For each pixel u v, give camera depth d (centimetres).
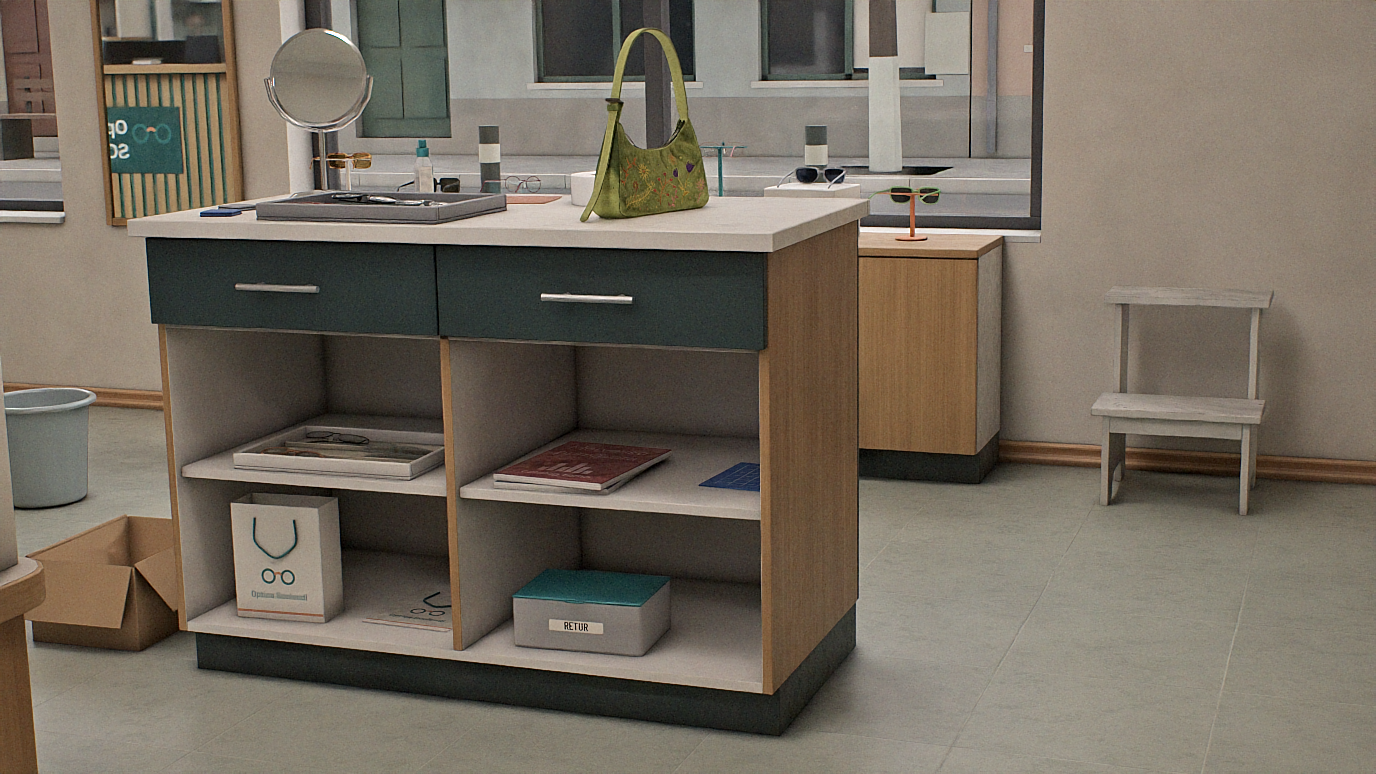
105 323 602.8
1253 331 456.8
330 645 335.1
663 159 324.2
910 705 325.8
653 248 295.2
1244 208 474.3
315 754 308.5
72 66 589.2
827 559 334.6
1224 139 472.9
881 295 475.6
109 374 605.9
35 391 490.7
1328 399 475.7
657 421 363.2
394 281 314.7
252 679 345.2
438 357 377.4
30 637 372.1
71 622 359.8
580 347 366.0
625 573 370.8
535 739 313.3
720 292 294.8
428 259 311.7
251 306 325.4
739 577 363.3
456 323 312.0
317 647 341.5
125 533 397.3
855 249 342.7
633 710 321.2
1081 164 486.4
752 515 303.6
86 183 595.4
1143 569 404.4
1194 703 324.3
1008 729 313.8
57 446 472.1
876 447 483.5
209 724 322.9
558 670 319.8
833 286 329.7
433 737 315.0
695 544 365.2
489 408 331.3
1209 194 476.7
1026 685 334.6
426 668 334.2
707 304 295.9
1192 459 489.7
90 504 478.4
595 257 301.1
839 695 331.3
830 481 334.0
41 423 468.6
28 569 154.2
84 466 481.4
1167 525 439.5
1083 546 423.1
